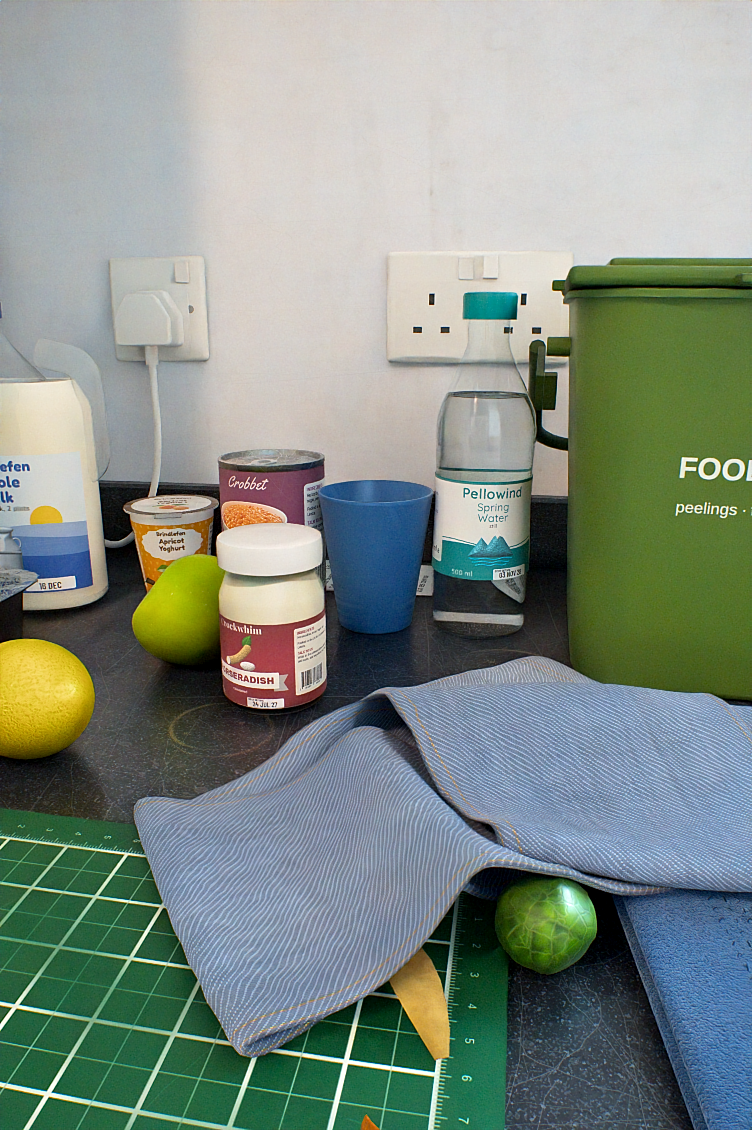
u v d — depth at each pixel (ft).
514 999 0.803
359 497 1.861
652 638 1.425
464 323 2.097
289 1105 0.678
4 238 2.275
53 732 1.175
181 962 0.836
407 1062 0.720
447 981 0.813
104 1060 0.719
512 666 1.484
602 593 1.429
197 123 2.096
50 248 2.261
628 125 1.927
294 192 2.106
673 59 1.868
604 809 0.980
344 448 2.285
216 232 2.170
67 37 2.085
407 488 1.839
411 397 2.211
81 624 1.817
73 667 1.215
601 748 1.052
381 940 0.796
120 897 0.932
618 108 1.919
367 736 1.138
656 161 1.939
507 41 1.918
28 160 2.198
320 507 1.742
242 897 0.905
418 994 0.753
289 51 2.007
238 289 2.205
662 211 1.970
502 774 1.035
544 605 1.941
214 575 1.518
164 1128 0.655
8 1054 0.722
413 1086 0.696
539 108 1.949
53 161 2.188
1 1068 0.707
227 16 2.006
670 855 0.877
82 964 0.831
